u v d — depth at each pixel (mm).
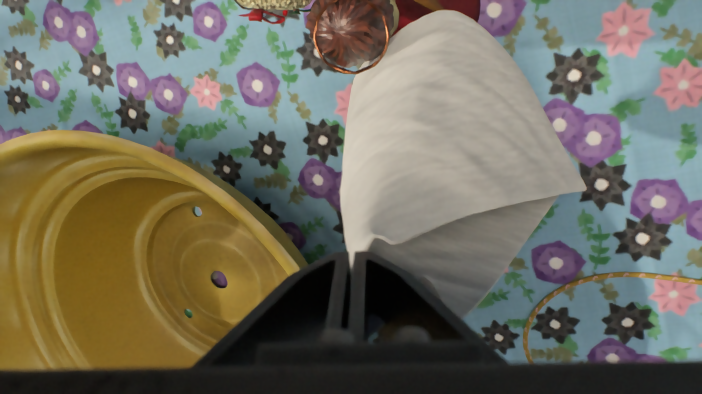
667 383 50
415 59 220
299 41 404
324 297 120
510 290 418
